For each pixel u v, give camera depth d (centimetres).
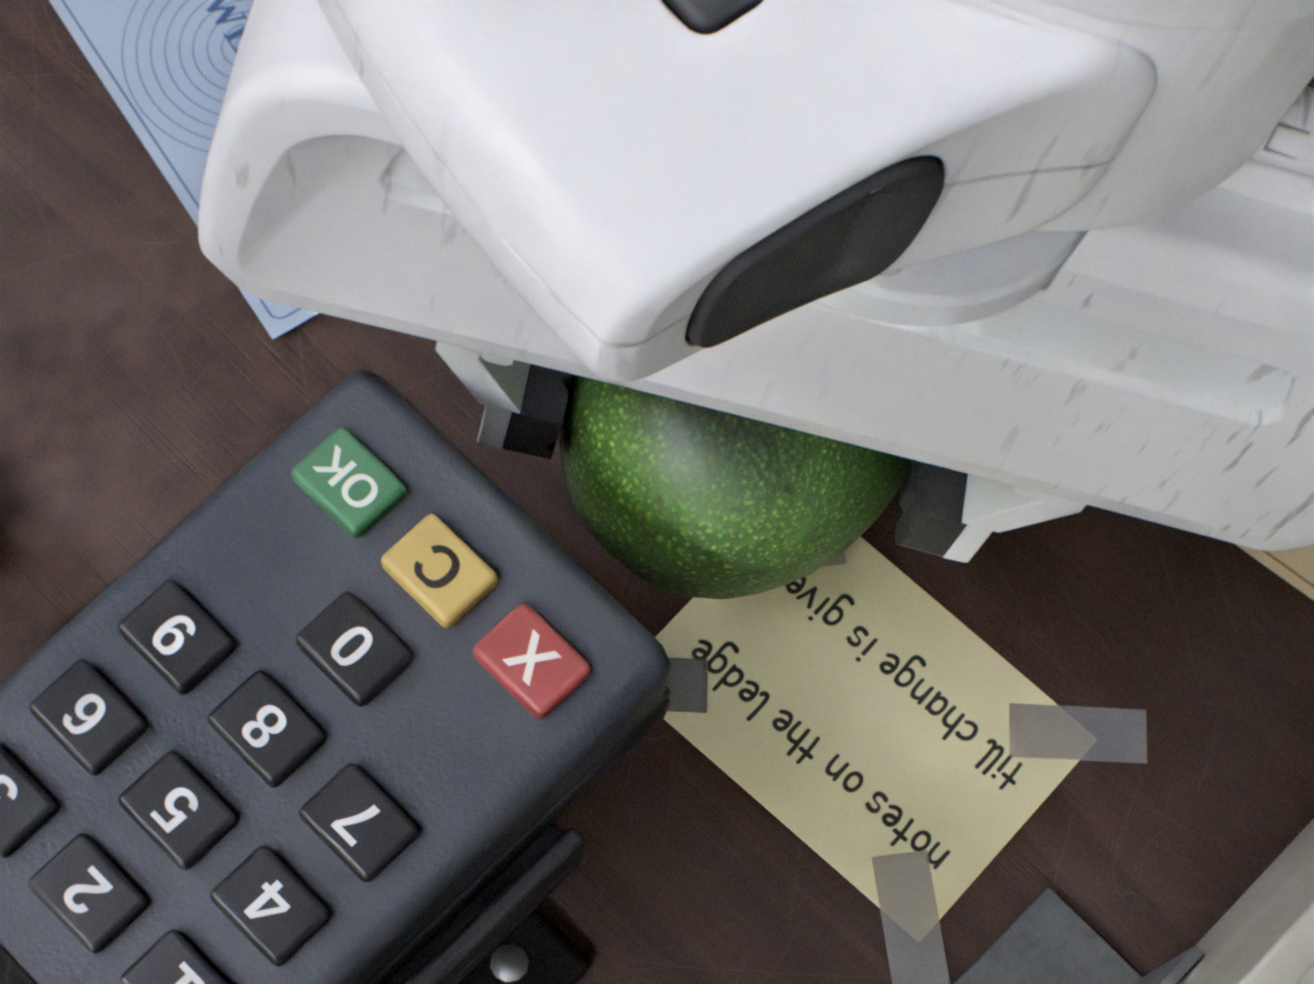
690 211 21.5
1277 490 34.2
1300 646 45.1
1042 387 32.6
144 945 33.0
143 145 46.7
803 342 32.6
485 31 21.8
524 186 21.7
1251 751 44.6
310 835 33.5
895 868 43.6
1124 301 30.1
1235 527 35.5
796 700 44.3
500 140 21.7
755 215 21.4
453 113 21.9
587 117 21.6
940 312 29.2
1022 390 32.8
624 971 43.0
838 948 43.3
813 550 39.6
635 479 37.8
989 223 24.0
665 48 21.6
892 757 44.2
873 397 33.7
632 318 21.7
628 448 37.6
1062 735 44.4
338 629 34.0
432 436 35.2
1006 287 29.2
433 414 45.5
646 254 21.4
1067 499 37.1
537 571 34.7
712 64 21.6
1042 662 44.8
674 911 43.3
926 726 44.3
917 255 24.2
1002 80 21.5
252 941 32.9
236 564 34.5
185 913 33.2
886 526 45.3
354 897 33.3
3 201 46.2
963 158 22.4
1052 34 21.5
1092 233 29.0
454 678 34.2
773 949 43.2
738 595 40.7
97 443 45.0
